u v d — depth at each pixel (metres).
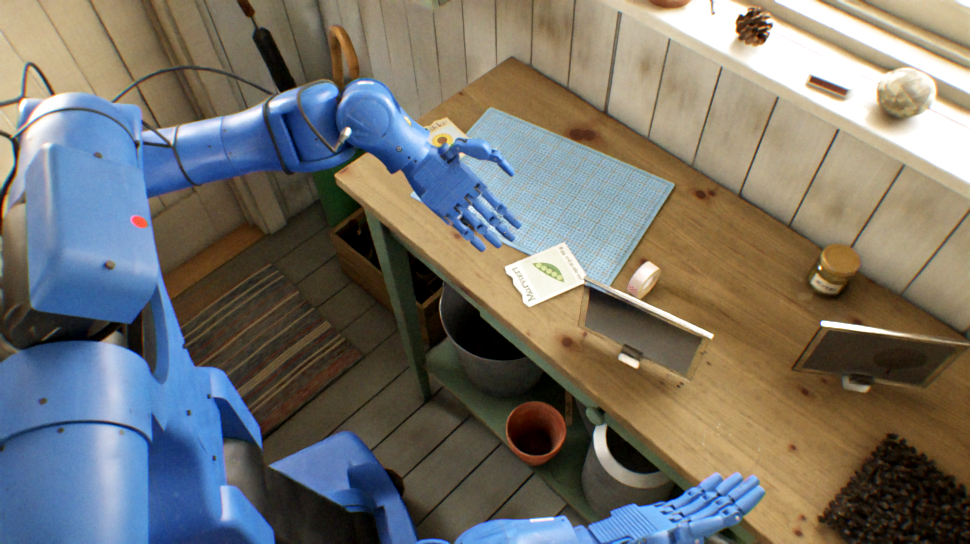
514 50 1.394
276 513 0.974
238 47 1.790
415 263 2.082
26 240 0.504
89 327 0.502
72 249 0.455
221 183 2.124
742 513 0.675
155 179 0.921
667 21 0.973
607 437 1.602
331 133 0.912
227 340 2.041
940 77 0.868
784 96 0.905
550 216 1.150
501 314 1.050
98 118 0.645
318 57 1.995
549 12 1.255
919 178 0.932
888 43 0.907
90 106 0.653
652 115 1.225
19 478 0.441
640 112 1.241
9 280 0.490
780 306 1.048
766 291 1.063
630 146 1.239
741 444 0.929
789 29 0.958
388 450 1.850
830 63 0.895
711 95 1.102
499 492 1.782
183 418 0.644
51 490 0.438
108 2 1.587
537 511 1.754
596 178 1.195
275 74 1.791
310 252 2.222
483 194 1.007
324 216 2.304
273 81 1.934
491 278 1.086
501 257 1.108
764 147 1.088
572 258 1.098
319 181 2.074
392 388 1.951
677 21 0.973
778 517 0.875
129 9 1.629
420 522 1.753
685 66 1.105
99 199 0.498
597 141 1.248
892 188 0.971
